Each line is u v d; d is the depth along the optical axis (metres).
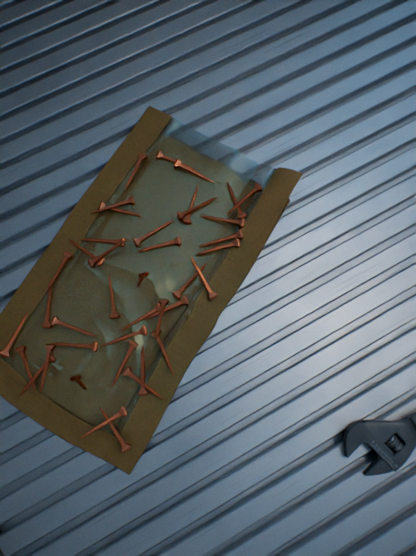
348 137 0.489
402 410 0.420
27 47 0.514
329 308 0.456
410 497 0.402
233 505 0.409
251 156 0.483
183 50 0.515
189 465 0.407
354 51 0.516
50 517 0.396
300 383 0.426
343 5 0.540
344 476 0.411
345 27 0.533
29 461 0.407
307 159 0.483
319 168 0.493
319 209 0.469
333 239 0.462
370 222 0.479
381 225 0.465
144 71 0.508
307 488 0.403
